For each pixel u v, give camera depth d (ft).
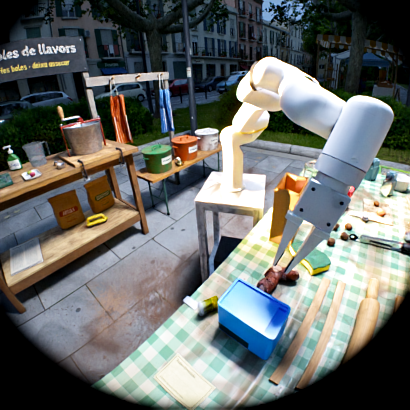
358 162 0.919
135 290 4.301
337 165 0.959
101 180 5.669
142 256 5.198
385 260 1.771
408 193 2.731
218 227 4.545
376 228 2.188
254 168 9.613
